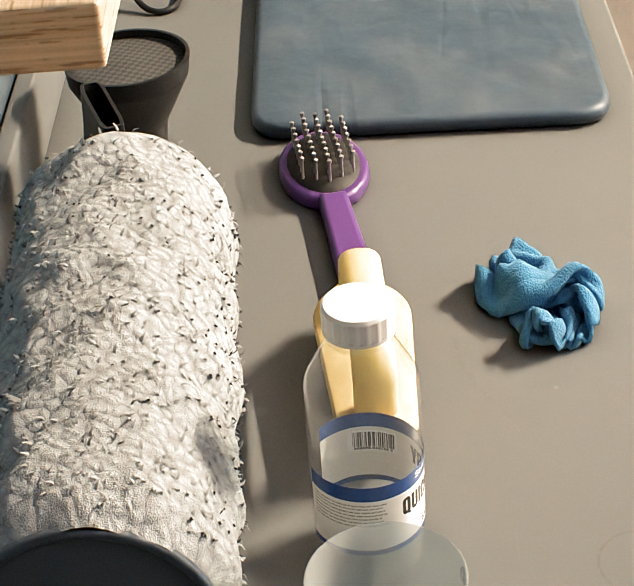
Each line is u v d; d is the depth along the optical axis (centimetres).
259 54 141.3
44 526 77.2
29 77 128.6
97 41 47.6
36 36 47.5
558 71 135.9
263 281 116.3
